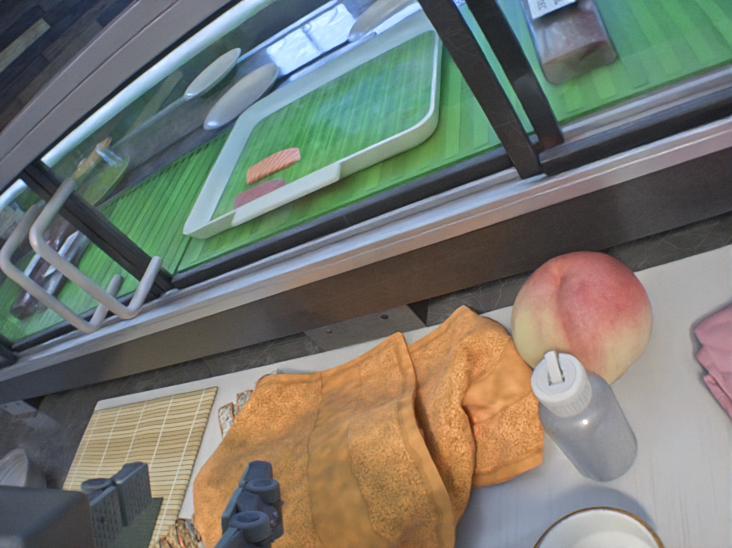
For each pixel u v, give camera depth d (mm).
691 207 301
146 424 572
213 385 557
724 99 252
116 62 285
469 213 331
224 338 495
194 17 260
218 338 497
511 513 303
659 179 291
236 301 440
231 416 455
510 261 362
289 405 431
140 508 261
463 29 254
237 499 224
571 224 329
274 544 308
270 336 479
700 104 259
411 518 283
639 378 310
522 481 313
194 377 633
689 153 270
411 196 367
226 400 529
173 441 528
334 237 397
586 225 327
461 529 314
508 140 298
